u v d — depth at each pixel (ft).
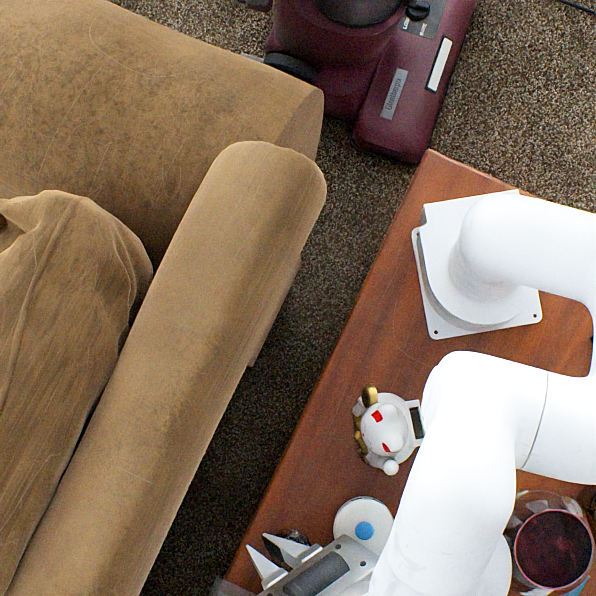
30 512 2.956
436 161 3.986
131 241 3.232
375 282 3.934
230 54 3.669
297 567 3.277
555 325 3.874
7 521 2.922
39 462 2.955
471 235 3.053
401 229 3.957
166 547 5.526
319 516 3.824
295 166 3.010
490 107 5.768
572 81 5.769
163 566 5.508
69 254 3.012
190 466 3.018
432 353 3.885
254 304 2.997
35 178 3.497
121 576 2.881
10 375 2.914
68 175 3.453
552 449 2.548
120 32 3.554
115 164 3.405
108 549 2.850
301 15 4.915
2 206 3.067
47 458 2.966
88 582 2.833
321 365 5.625
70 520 2.927
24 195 3.558
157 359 2.971
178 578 5.505
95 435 3.021
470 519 2.352
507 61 5.800
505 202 3.035
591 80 5.759
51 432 2.963
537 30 5.820
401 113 5.516
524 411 2.548
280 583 3.231
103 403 3.074
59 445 2.988
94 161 3.417
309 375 5.627
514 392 2.561
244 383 5.645
